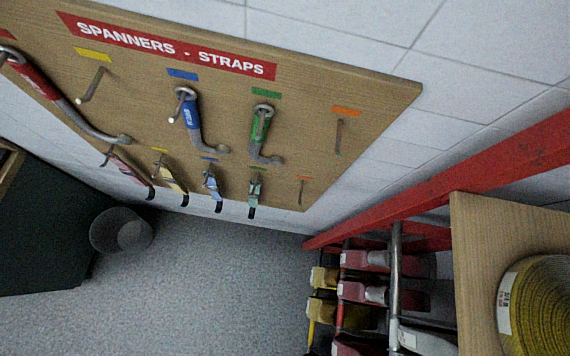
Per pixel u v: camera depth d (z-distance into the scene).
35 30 0.400
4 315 1.504
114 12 0.356
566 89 0.387
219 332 1.641
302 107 0.483
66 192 1.278
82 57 0.441
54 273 1.309
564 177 0.624
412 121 0.507
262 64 0.396
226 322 1.665
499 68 0.367
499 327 0.413
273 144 0.635
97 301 1.591
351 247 1.953
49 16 0.371
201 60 0.406
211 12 0.351
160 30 0.364
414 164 0.671
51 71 0.490
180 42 0.379
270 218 1.562
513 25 0.310
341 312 1.200
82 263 1.510
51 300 1.558
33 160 1.068
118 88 0.509
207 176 0.788
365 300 0.947
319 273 1.474
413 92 0.405
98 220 1.483
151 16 0.364
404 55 0.372
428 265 1.050
